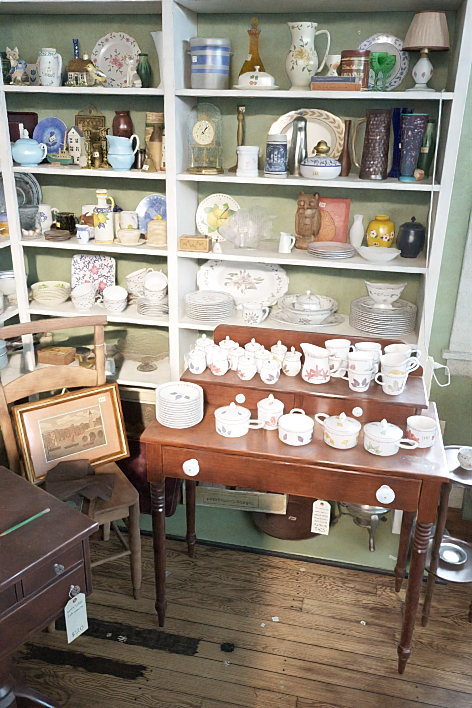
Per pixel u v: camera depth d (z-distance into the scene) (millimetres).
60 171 2294
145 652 1992
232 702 1833
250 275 2563
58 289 2632
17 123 2418
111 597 2210
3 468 1672
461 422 2614
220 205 2481
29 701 1611
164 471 1834
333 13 2173
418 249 2253
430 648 2032
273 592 2247
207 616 2136
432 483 1658
